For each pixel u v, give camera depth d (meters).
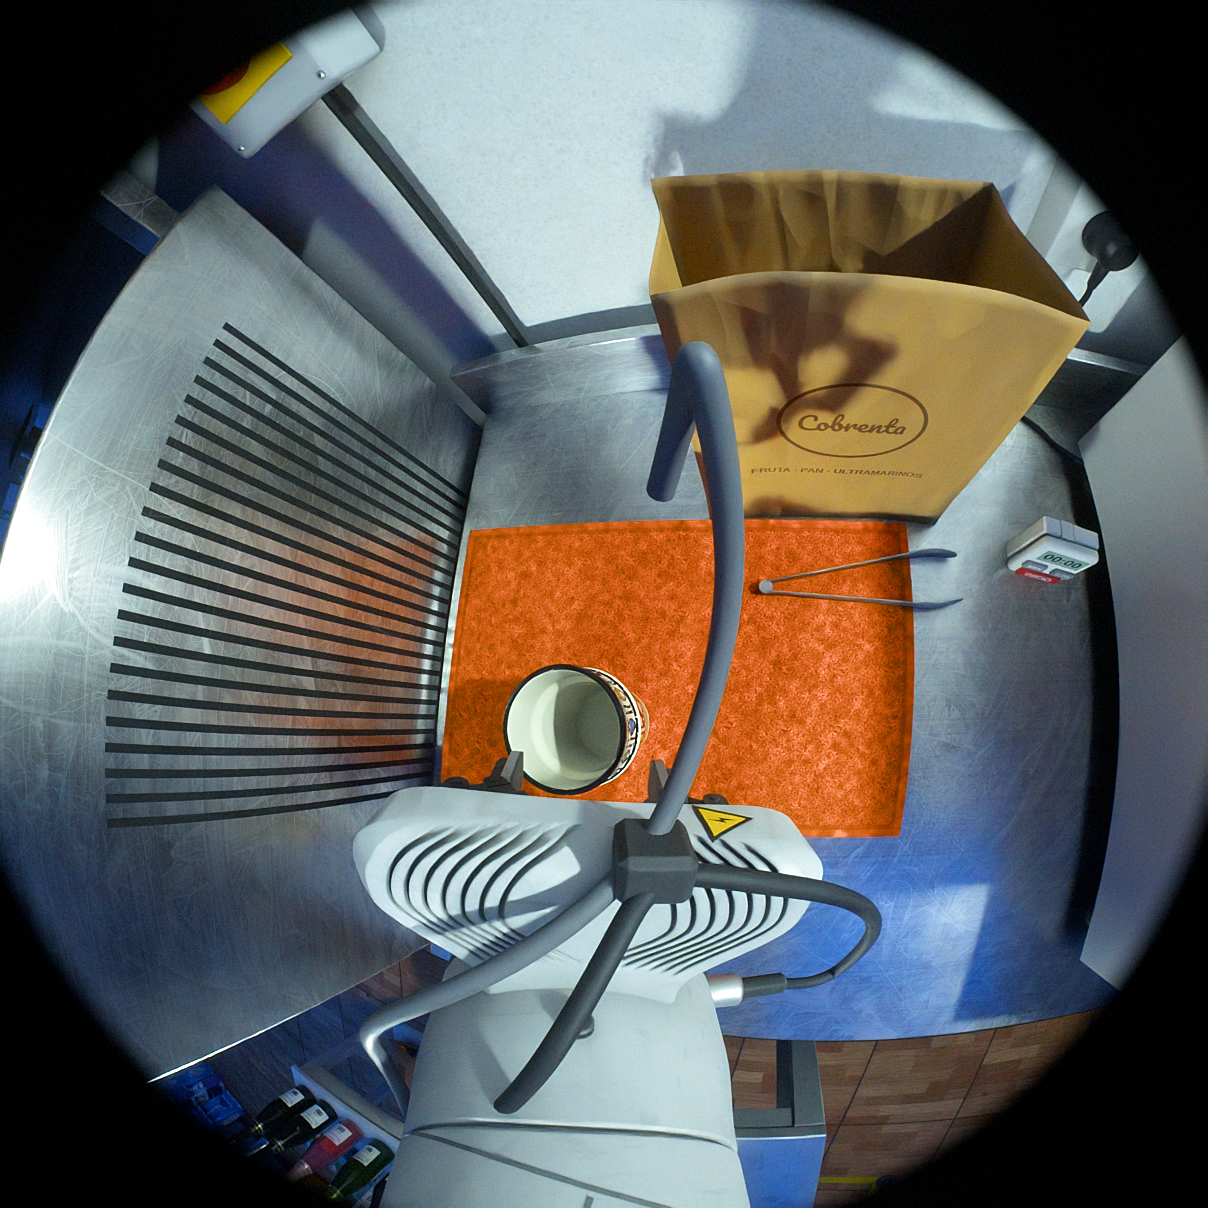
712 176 0.174
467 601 0.465
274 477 0.271
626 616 0.406
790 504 0.361
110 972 0.107
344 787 0.338
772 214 0.192
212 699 0.226
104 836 0.135
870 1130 0.652
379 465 0.377
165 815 0.179
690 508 0.412
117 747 0.155
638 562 0.412
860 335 0.166
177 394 0.182
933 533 0.330
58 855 0.104
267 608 0.274
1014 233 0.112
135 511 0.169
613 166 0.229
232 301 0.200
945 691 0.303
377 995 1.356
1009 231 0.115
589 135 0.202
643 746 0.377
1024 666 0.277
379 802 0.378
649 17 0.109
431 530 0.458
